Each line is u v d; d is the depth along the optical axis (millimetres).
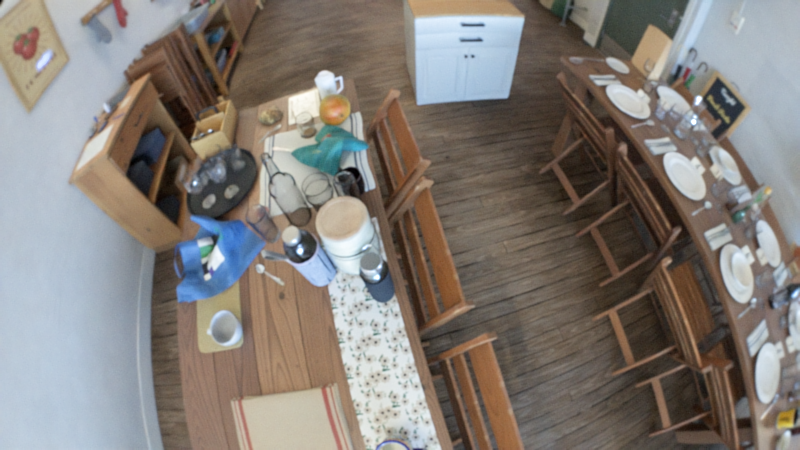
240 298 869
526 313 1610
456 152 2126
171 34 1561
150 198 1442
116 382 1009
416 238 1060
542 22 3294
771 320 757
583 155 2063
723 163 1112
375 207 1018
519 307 1626
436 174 2035
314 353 801
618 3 2329
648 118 1286
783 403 549
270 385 752
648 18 2060
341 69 2662
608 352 1485
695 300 1152
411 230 1087
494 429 743
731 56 1421
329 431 695
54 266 737
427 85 2215
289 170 1099
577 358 1482
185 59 1817
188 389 718
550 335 1549
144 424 1089
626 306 1603
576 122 1678
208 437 653
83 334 866
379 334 830
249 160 1127
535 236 1824
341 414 718
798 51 649
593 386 1403
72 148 908
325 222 686
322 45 2941
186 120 2326
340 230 677
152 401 1253
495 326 1582
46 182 693
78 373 727
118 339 1160
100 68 1055
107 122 1068
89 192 1047
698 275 1671
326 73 1173
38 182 624
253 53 3013
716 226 986
